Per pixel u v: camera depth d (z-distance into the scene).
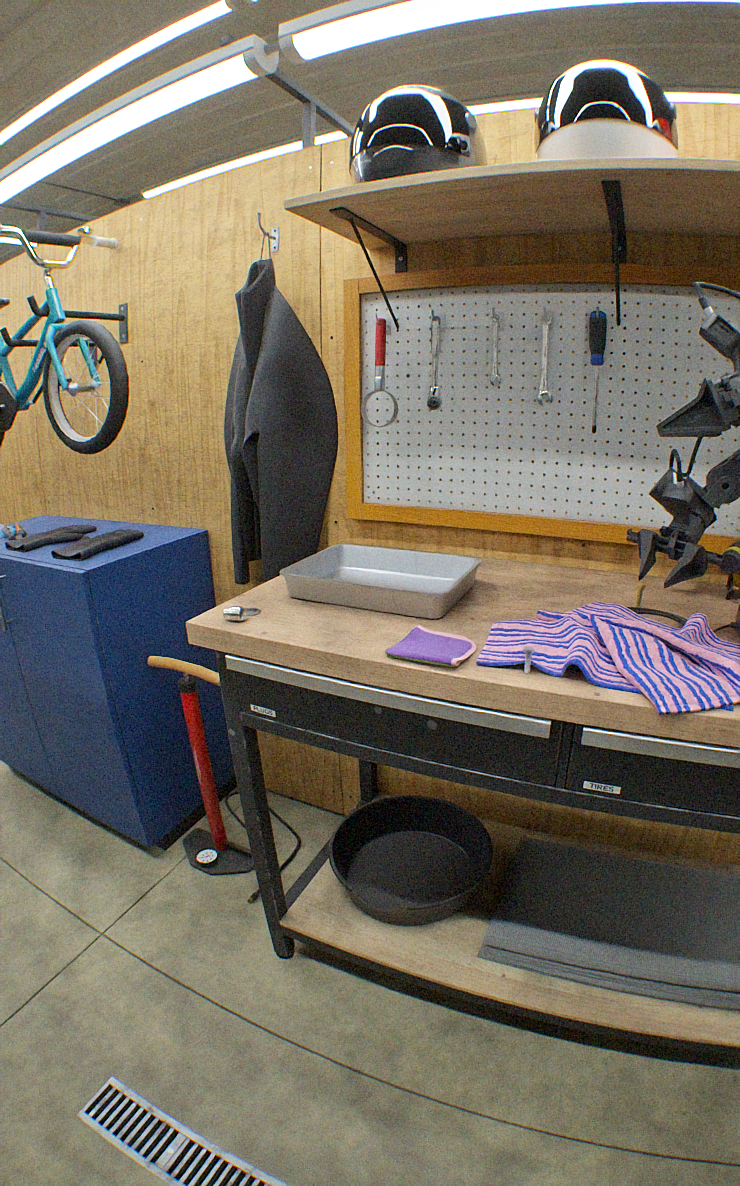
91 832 1.537
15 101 2.076
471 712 0.728
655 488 0.895
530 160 0.972
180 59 2.084
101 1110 0.745
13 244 4.416
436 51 2.207
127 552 1.332
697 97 2.280
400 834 1.410
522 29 1.978
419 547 1.326
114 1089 0.789
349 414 1.261
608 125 0.646
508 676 0.721
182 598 1.499
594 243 0.983
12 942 1.089
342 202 0.844
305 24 0.762
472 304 1.095
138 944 1.166
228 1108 0.795
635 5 1.657
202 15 1.698
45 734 1.490
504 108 2.717
